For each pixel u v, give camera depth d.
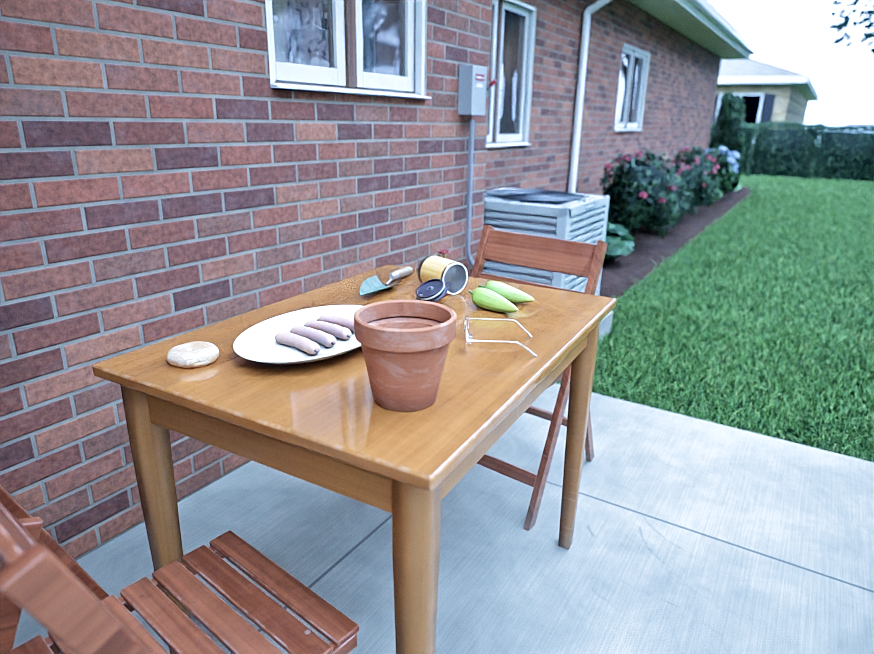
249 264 1.978
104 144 1.513
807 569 1.664
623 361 3.438
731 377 3.185
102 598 0.963
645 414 2.541
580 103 5.828
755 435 2.384
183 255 1.763
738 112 12.481
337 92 2.189
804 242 7.018
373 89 2.442
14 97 1.330
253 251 1.982
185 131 1.696
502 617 1.486
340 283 1.624
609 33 6.351
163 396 0.984
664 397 3.043
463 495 1.969
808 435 2.634
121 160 1.557
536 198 3.407
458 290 1.547
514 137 5.014
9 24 1.297
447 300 1.487
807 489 2.033
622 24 6.648
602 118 6.653
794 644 1.421
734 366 3.338
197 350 1.067
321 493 1.966
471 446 0.841
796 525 1.848
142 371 1.042
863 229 7.881
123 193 1.578
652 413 2.551
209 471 1.994
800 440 2.570
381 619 1.473
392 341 0.850
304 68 2.084
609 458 2.202
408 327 0.986
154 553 1.205
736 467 2.158
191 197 1.750
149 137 1.610
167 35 1.600
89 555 1.669
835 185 13.925
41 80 1.368
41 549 0.480
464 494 1.974
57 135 1.418
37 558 0.474
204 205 1.792
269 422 0.877
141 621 1.454
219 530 1.780
